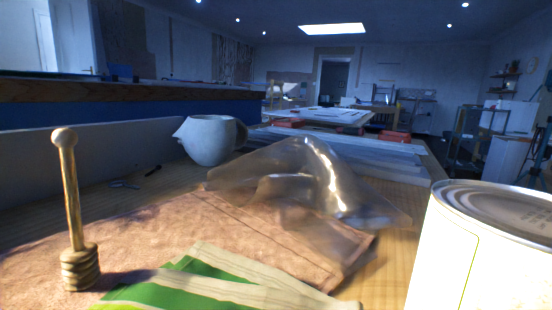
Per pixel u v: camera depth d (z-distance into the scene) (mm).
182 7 4683
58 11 3309
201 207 285
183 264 185
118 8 4156
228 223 255
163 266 187
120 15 4202
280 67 7940
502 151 2332
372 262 216
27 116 407
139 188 327
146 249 207
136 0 4372
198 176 392
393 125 4356
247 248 217
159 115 640
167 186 346
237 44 7297
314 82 7550
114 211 272
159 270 178
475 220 93
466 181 142
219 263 186
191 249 199
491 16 4083
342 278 193
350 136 802
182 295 156
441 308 107
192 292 159
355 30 5717
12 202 266
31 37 4328
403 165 443
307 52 7477
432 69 6211
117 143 360
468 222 96
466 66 5911
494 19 4217
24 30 4235
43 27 4451
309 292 165
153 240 220
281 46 7782
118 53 4270
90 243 171
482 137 2860
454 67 6013
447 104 6215
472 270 95
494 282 89
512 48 4507
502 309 88
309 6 4174
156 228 238
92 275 166
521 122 2942
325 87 11880
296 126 944
